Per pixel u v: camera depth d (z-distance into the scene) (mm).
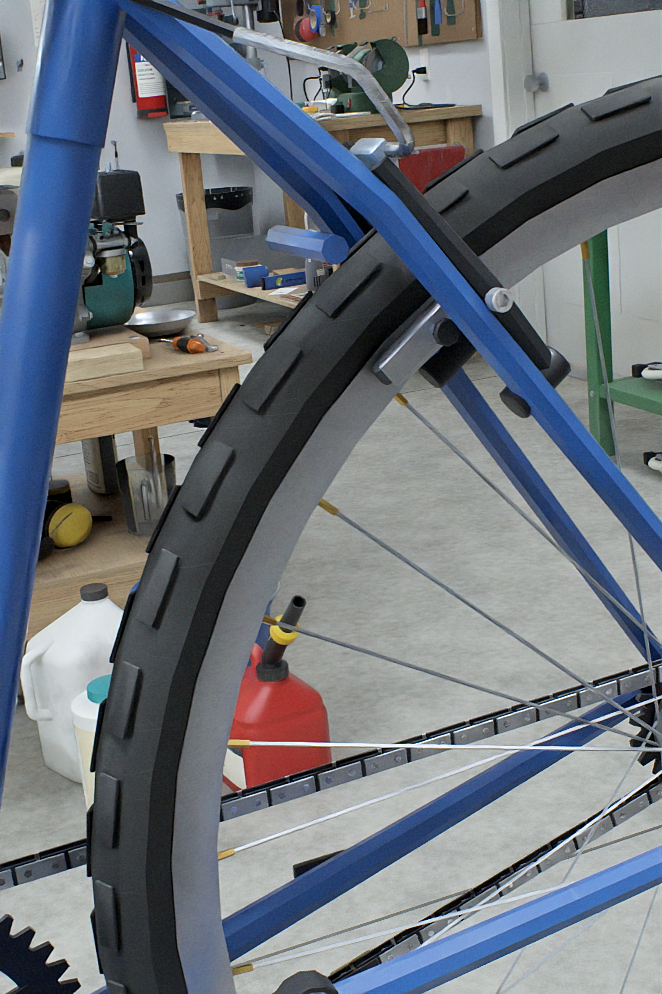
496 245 610
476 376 4922
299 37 6103
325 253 559
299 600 2042
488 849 1984
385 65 4828
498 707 2415
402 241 561
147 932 611
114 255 2497
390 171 554
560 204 618
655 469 3571
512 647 2654
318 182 611
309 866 730
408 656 2658
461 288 571
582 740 779
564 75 4636
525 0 4739
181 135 6110
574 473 3700
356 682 2566
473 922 1818
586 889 650
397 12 5378
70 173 529
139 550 2663
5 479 547
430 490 3669
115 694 591
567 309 4908
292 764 2169
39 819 2179
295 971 1751
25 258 535
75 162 529
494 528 3329
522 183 601
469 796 747
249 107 535
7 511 550
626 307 4577
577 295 4825
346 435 604
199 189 6366
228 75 529
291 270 6189
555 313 4986
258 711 2137
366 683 2558
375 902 1882
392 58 4830
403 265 589
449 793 749
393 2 5392
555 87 4699
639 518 615
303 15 6126
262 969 1761
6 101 6656
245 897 1921
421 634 2754
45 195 529
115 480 3037
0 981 1781
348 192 552
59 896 1963
